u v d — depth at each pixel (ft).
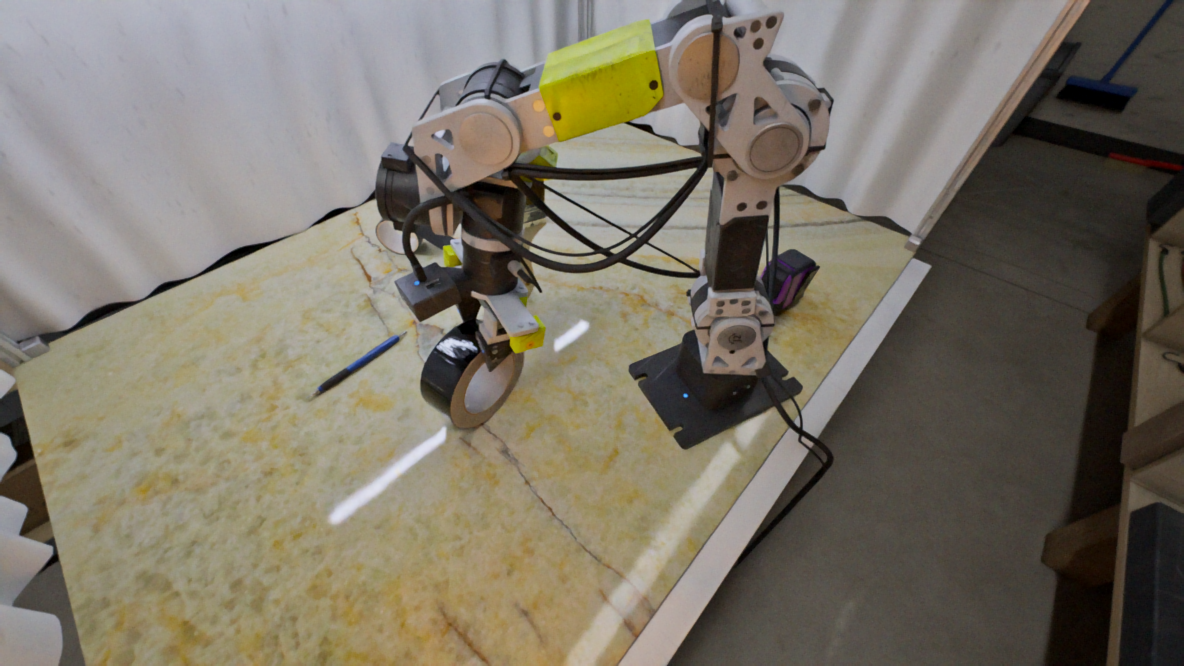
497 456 1.659
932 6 2.050
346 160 2.589
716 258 1.285
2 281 1.856
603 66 0.918
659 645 1.284
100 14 1.700
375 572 1.402
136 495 1.564
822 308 2.166
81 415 1.777
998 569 3.530
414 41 2.529
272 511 1.527
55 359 1.963
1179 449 2.737
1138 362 3.600
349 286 2.273
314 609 1.336
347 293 2.239
